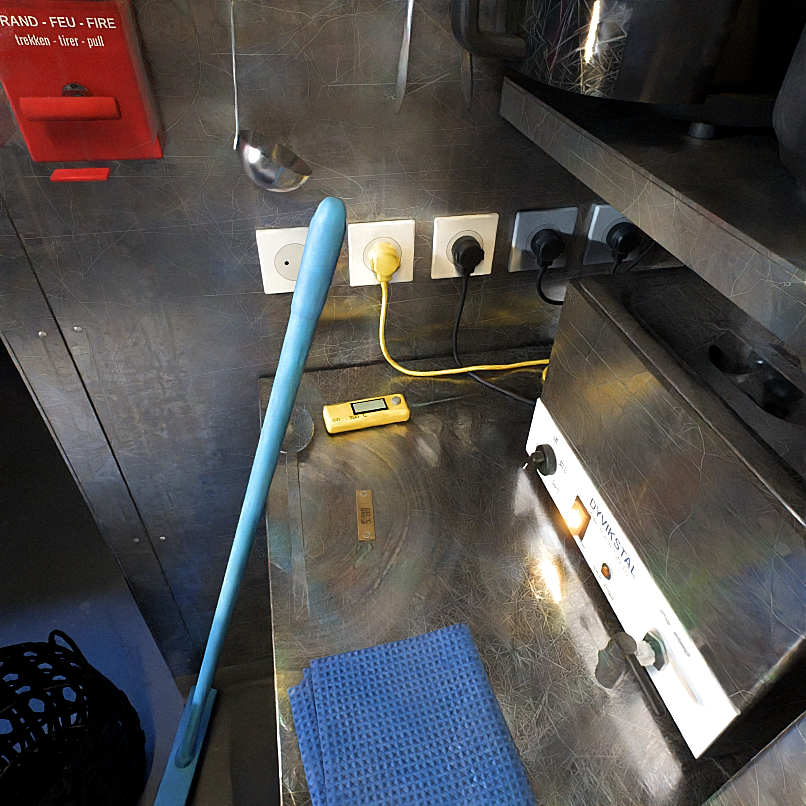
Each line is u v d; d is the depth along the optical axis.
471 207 0.736
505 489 0.678
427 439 0.738
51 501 1.780
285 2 0.561
